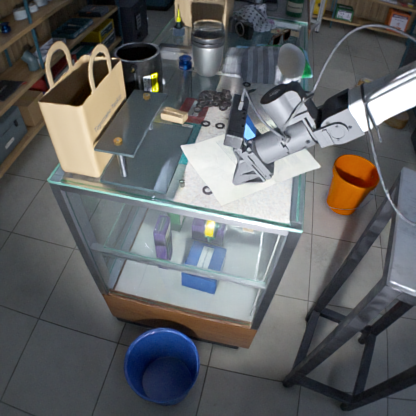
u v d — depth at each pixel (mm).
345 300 1591
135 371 1240
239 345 1362
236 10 1526
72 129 697
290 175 820
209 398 1305
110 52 3128
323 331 1492
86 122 681
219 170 823
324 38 3521
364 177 1884
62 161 783
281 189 790
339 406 1278
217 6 1284
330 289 1256
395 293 618
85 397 1284
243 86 1071
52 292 1577
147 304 1250
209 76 1098
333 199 1883
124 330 1478
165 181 786
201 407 1281
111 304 1335
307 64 1105
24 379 1309
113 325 1490
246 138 628
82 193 799
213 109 984
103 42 2760
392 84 466
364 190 1701
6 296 1548
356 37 3622
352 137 543
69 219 906
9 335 1427
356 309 751
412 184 767
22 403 1245
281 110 556
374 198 2020
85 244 1009
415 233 674
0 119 1873
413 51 2616
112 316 1517
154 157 837
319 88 2809
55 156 2180
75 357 1388
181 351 1311
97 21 2559
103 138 732
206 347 1442
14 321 1472
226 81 1088
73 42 2304
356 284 1646
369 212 1948
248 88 1065
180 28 1290
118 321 1503
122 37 3035
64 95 750
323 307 1367
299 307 1568
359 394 1139
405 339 1457
